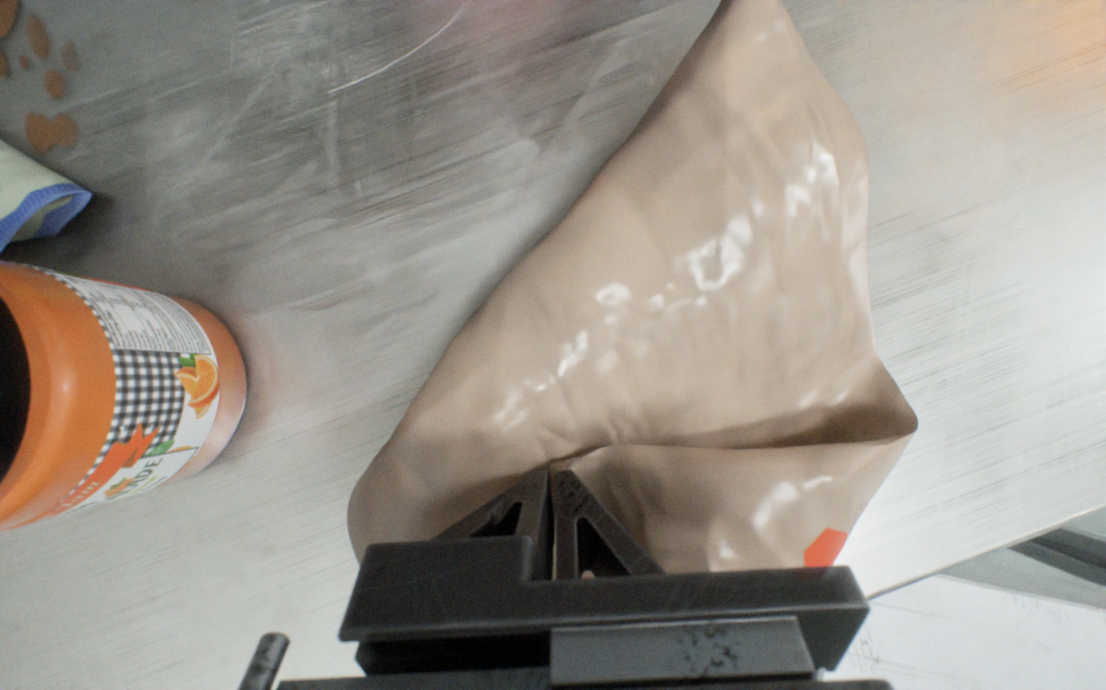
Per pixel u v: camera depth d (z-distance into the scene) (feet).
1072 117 0.566
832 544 0.459
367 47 0.584
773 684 0.238
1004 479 0.542
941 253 0.559
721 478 0.453
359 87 0.581
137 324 0.433
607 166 0.463
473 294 0.564
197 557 0.551
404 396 0.558
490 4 0.585
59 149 0.582
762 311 0.458
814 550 0.453
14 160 0.534
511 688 0.267
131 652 0.545
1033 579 0.785
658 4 0.582
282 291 0.568
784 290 0.453
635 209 0.438
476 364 0.450
